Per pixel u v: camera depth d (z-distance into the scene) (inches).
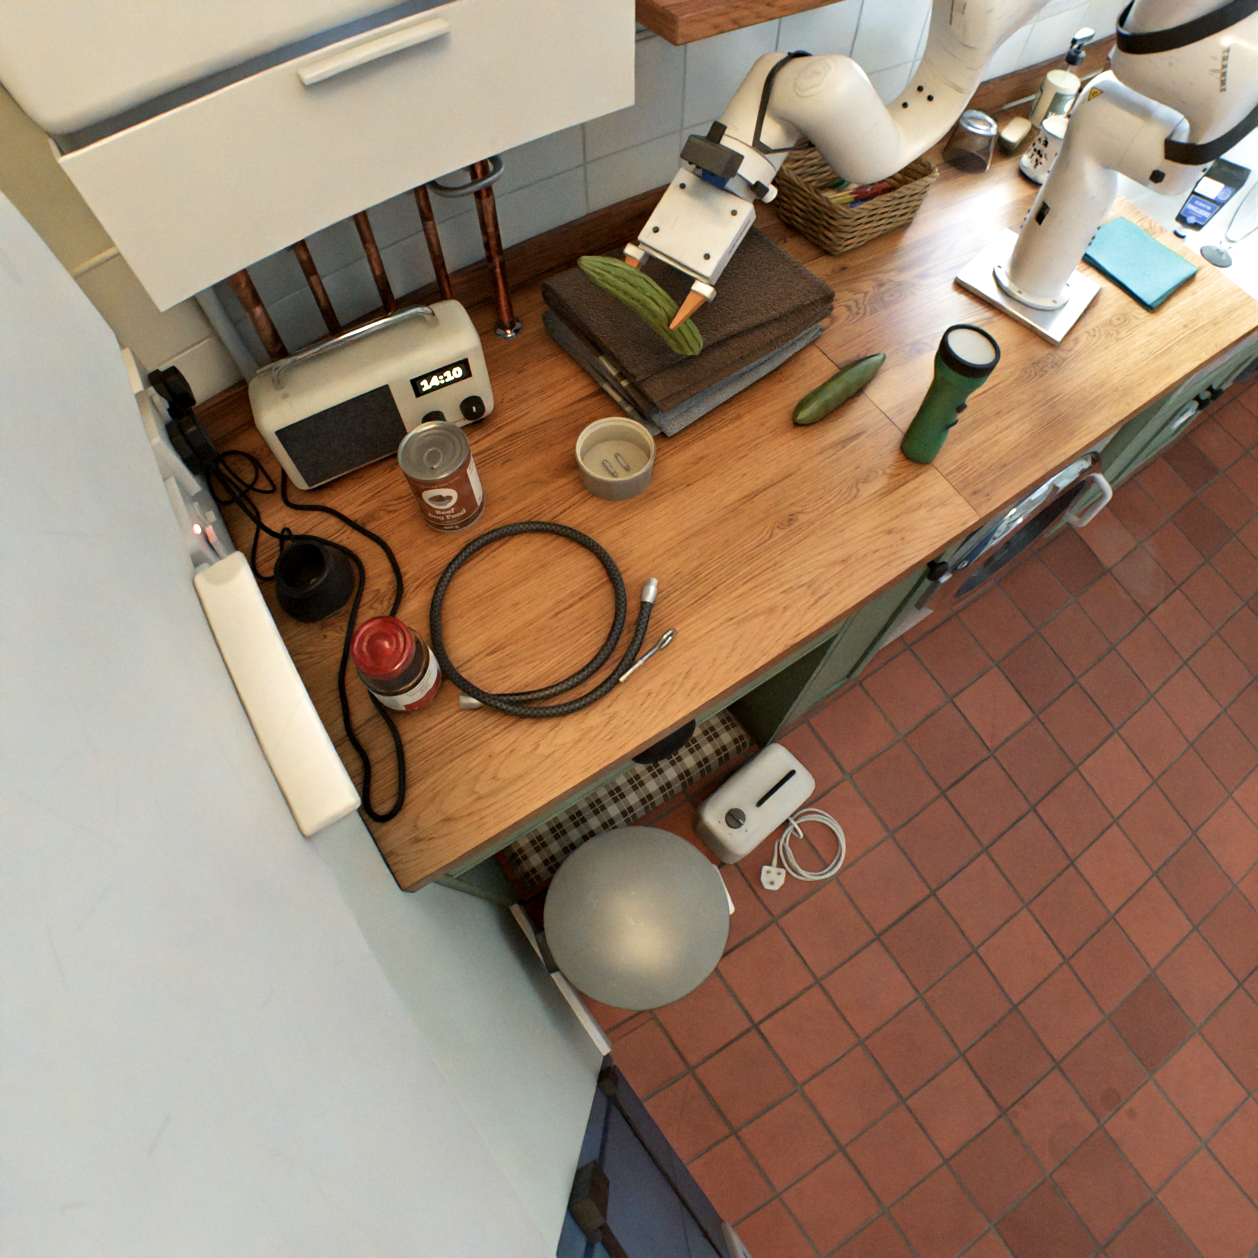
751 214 26.61
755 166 25.37
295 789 6.70
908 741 66.39
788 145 25.55
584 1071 40.65
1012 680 68.37
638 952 42.14
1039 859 61.82
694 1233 36.85
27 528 4.23
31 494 4.52
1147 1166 51.55
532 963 49.85
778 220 42.29
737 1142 53.80
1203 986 56.70
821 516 34.17
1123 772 64.52
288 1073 3.69
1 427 4.50
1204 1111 52.93
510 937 48.00
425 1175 4.36
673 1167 46.73
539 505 34.58
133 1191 2.21
